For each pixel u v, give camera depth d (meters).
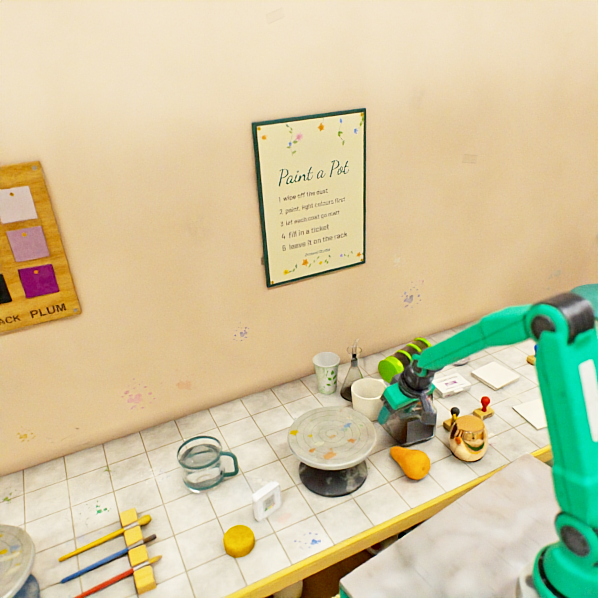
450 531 1.106
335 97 1.350
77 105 1.106
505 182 1.728
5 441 1.337
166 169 1.239
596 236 2.054
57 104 1.090
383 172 1.506
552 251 1.975
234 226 1.373
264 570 1.094
